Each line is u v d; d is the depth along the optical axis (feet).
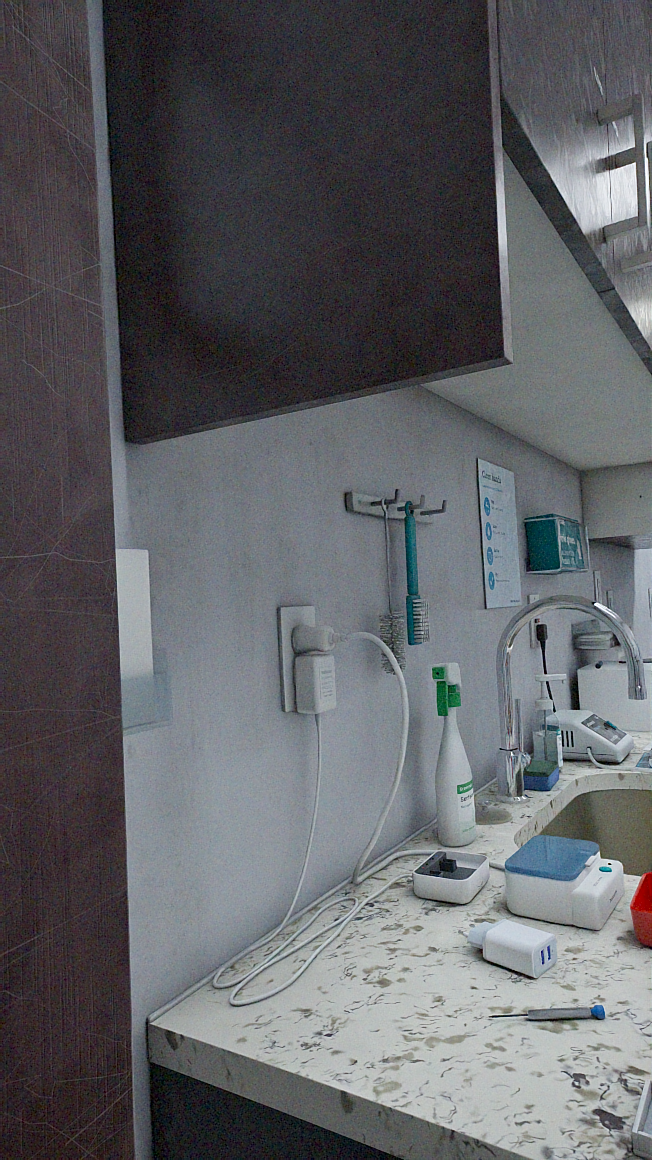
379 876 3.009
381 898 2.788
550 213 2.127
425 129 1.623
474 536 4.463
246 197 1.877
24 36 0.617
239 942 2.396
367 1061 1.820
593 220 2.397
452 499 4.199
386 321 1.669
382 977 2.211
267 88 1.843
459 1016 1.992
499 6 1.626
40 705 0.584
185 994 2.154
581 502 6.907
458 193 1.583
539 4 1.926
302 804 2.744
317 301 1.765
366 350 1.696
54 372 0.617
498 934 2.255
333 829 2.914
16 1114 0.549
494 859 3.142
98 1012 0.618
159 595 2.184
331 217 1.746
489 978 2.179
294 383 1.799
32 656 0.581
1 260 0.581
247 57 1.875
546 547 5.264
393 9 1.665
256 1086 1.849
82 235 0.655
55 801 0.591
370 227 1.692
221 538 2.443
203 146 1.950
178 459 2.291
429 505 3.918
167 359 2.016
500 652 4.034
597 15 2.614
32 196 0.611
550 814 3.970
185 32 1.982
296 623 2.752
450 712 3.403
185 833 2.217
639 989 2.092
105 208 2.107
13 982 0.552
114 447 2.073
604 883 2.541
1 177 0.587
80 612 0.624
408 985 2.159
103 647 0.644
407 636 3.592
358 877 2.946
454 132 1.588
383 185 1.675
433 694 3.808
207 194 1.943
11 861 0.555
